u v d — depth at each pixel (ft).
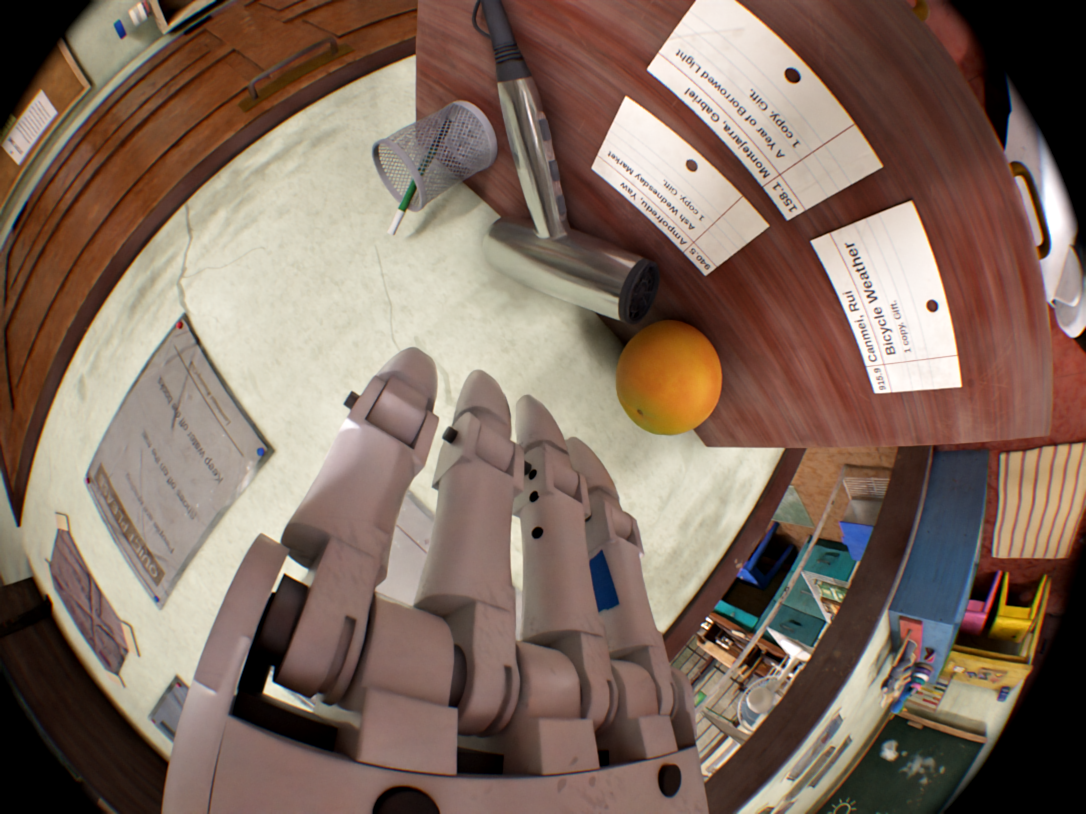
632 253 0.854
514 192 1.094
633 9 0.359
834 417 0.718
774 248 0.580
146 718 0.576
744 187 0.534
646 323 1.130
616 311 0.880
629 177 0.729
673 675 0.171
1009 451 1.155
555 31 0.495
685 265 0.821
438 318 1.197
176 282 0.951
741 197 0.553
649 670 0.168
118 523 0.773
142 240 0.868
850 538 3.875
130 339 0.871
